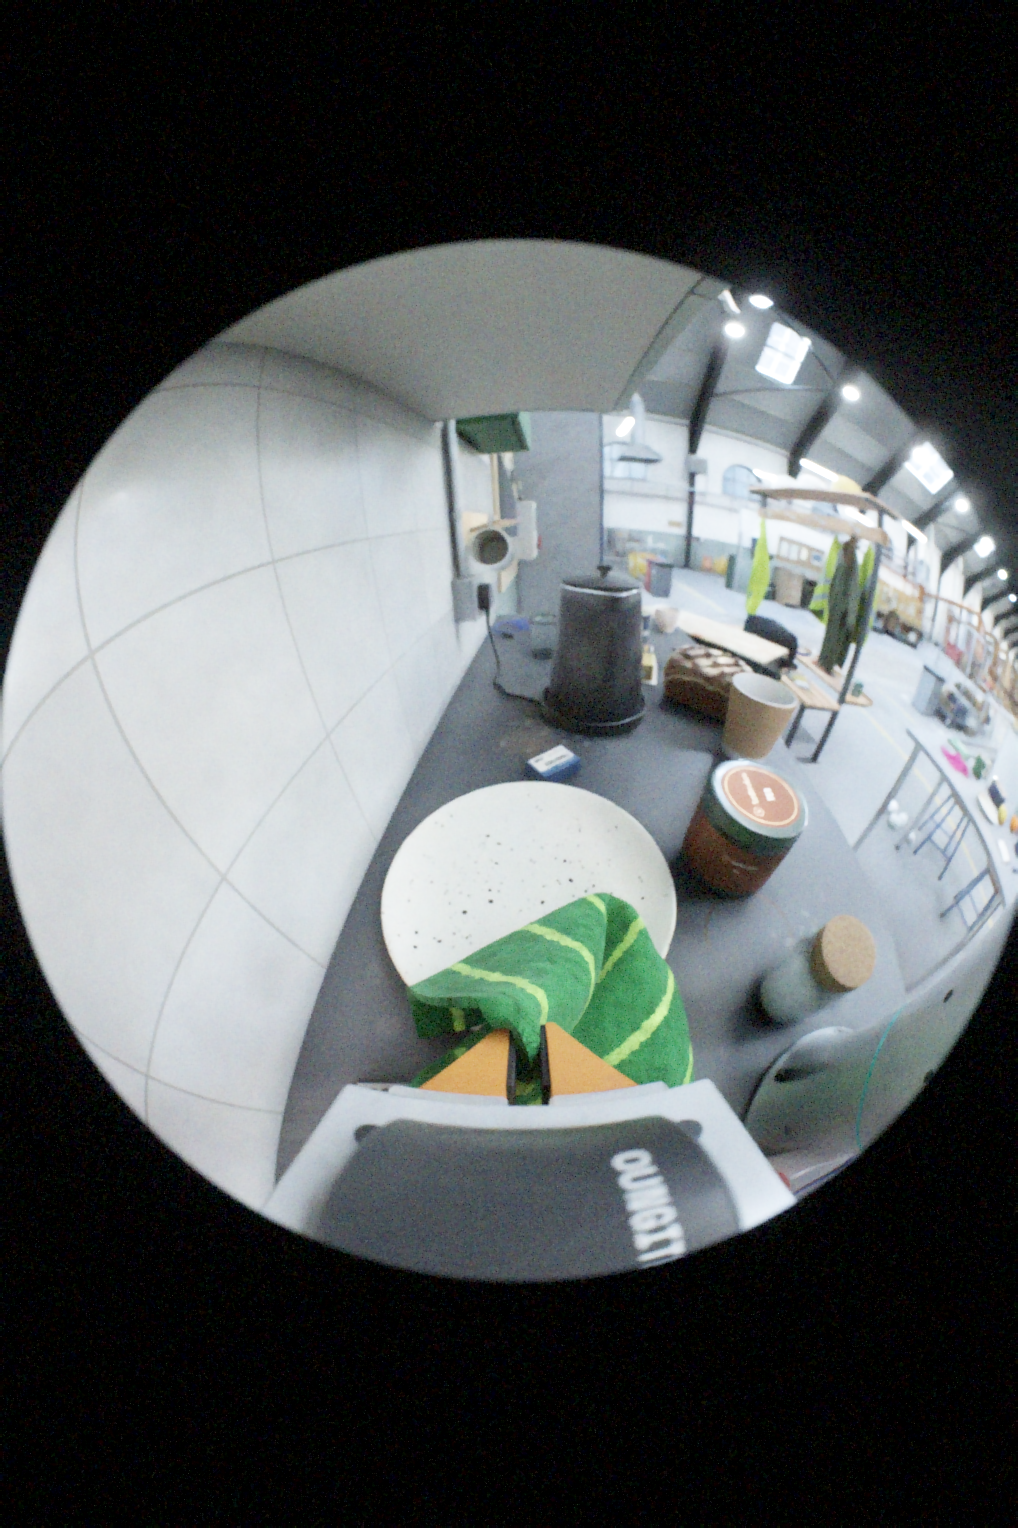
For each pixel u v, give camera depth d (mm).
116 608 71
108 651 73
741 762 304
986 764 436
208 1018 111
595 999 178
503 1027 89
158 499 70
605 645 443
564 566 1578
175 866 119
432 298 70
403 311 81
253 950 169
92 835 67
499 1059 78
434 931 273
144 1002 69
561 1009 115
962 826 1038
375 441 258
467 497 634
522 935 188
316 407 154
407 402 284
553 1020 110
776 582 6060
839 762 1761
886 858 1121
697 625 1632
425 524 437
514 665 742
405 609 409
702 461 7113
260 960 173
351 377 170
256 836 188
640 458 6764
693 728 523
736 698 408
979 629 3526
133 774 96
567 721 516
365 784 338
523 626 968
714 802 269
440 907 294
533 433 1163
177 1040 79
